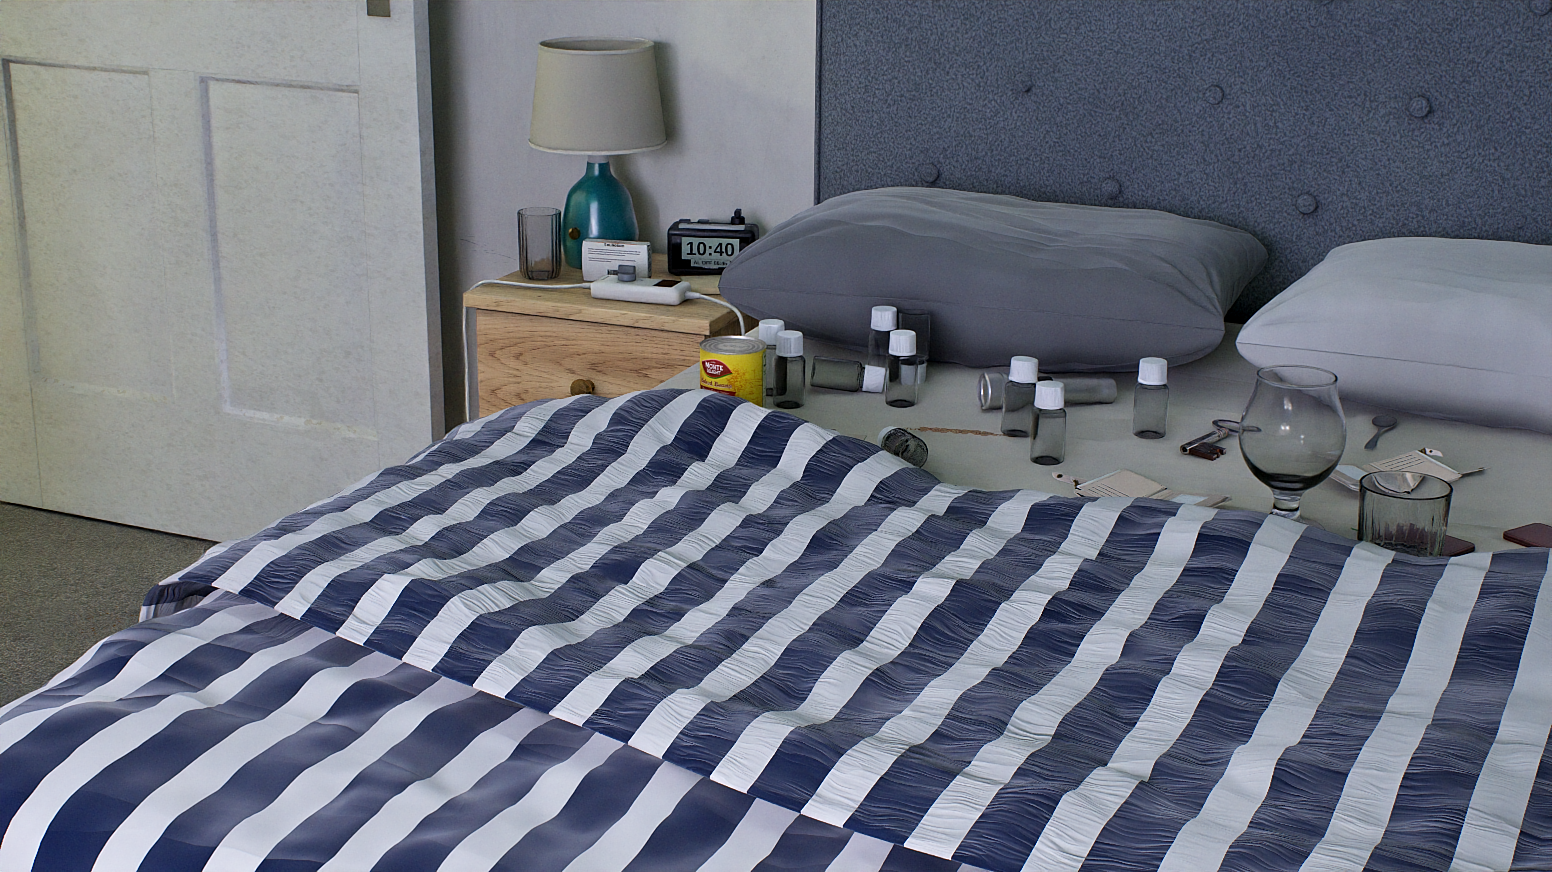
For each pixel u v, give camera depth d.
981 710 1.608
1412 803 1.475
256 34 3.476
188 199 3.624
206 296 3.664
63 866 1.516
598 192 3.342
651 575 1.888
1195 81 2.995
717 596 1.854
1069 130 3.084
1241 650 1.717
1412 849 1.414
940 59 3.138
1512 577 1.873
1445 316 2.491
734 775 1.518
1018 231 2.763
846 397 2.636
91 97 3.658
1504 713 1.618
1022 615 1.796
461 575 1.833
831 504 2.063
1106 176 3.084
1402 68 2.891
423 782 1.585
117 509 3.880
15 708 1.722
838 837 1.506
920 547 1.928
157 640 1.795
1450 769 1.511
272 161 3.534
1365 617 1.794
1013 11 3.074
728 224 3.339
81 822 1.534
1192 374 2.742
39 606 3.533
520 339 3.224
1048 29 3.060
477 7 3.521
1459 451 2.448
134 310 3.744
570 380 3.209
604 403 2.302
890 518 1.992
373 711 1.697
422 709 1.688
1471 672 1.710
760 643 1.728
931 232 2.738
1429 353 2.501
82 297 3.786
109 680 1.752
